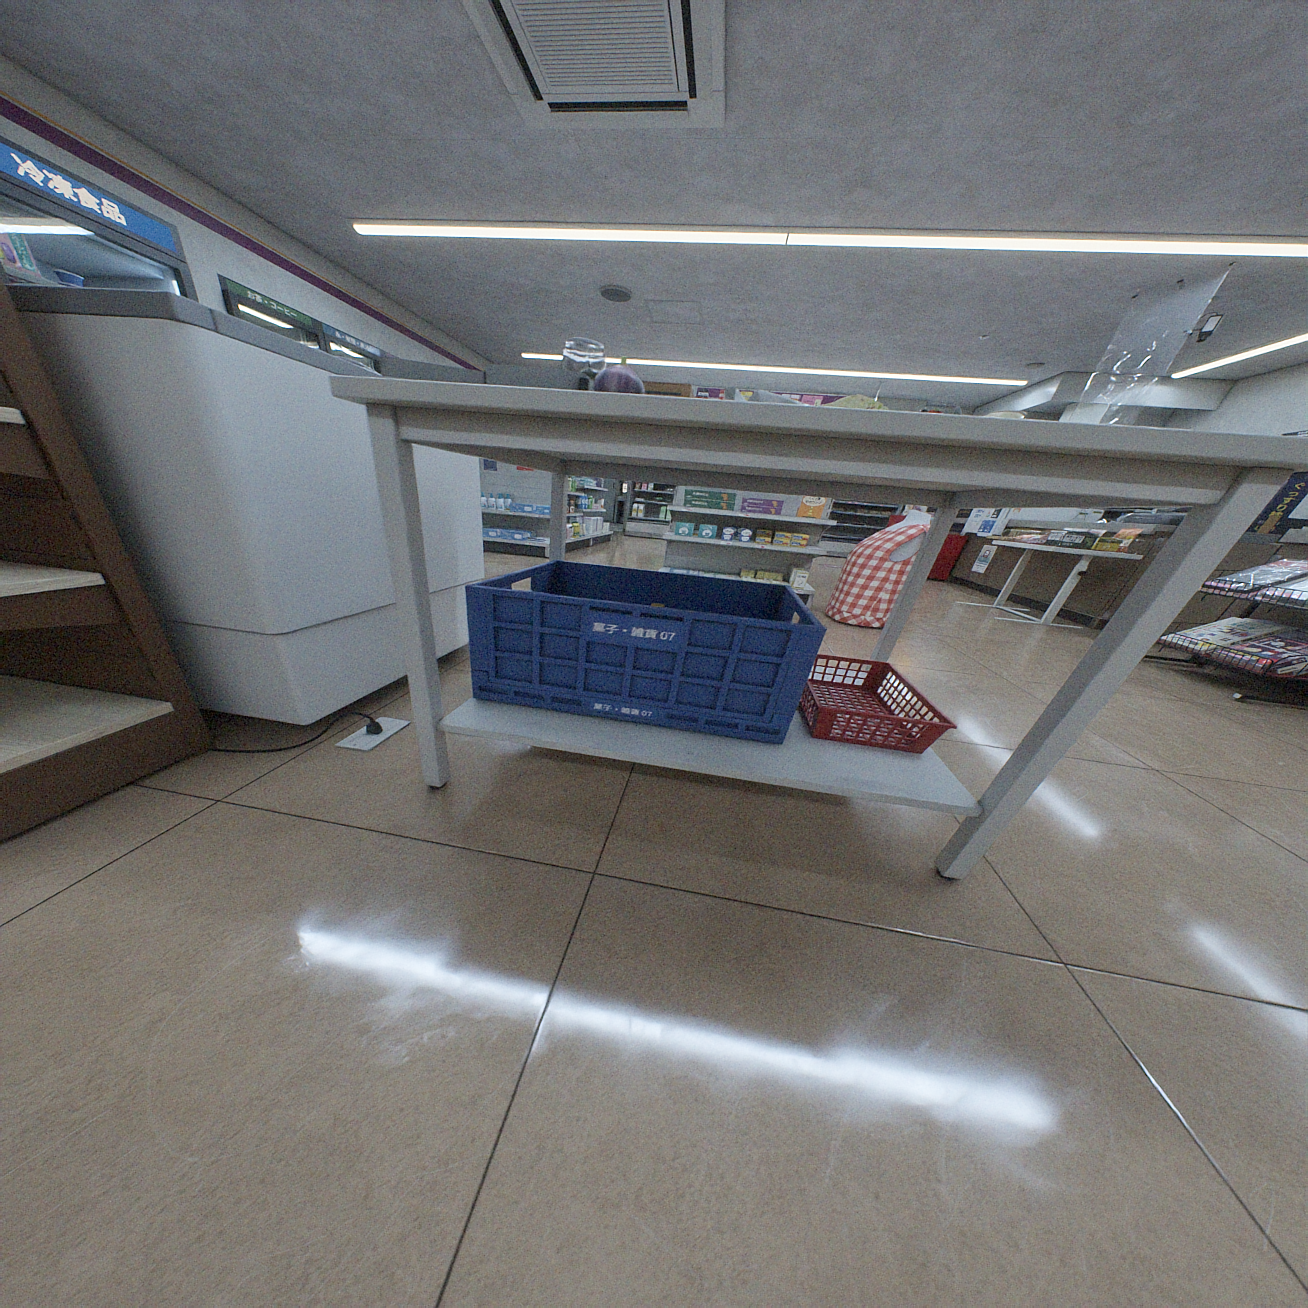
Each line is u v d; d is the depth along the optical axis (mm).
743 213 2434
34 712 638
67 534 573
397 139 2133
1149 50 1455
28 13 1680
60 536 577
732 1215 317
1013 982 500
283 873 552
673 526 2601
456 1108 358
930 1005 468
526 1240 298
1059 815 813
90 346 526
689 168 2146
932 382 4949
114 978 425
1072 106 1666
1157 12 1350
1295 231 2191
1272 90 1544
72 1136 325
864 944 529
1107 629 460
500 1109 360
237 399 570
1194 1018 480
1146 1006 488
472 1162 330
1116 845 745
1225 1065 438
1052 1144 369
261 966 447
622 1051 405
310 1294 271
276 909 506
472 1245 294
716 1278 290
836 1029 438
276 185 2564
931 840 716
